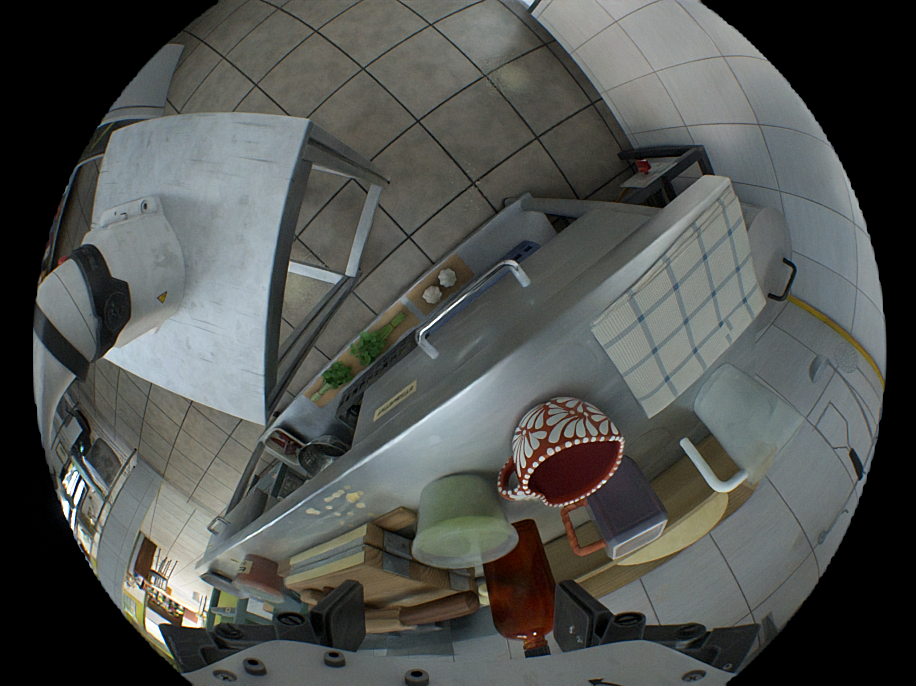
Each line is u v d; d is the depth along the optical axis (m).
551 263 0.327
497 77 0.742
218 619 1.468
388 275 1.065
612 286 0.233
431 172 0.903
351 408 1.027
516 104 0.800
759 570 0.280
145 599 2.628
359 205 0.926
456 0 0.545
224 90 0.579
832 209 0.212
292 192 0.242
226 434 1.343
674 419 0.338
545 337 0.250
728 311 0.256
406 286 1.094
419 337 0.345
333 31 0.562
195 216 0.218
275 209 0.236
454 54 0.684
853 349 0.255
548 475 0.298
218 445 1.379
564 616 0.082
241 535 0.412
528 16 0.594
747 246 0.215
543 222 0.822
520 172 0.930
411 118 0.798
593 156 0.909
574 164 0.924
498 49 0.680
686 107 0.498
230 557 0.438
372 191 0.793
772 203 0.447
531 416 0.265
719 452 0.332
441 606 0.283
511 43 0.667
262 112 0.682
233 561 0.439
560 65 0.717
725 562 0.367
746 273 0.231
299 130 0.202
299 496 0.348
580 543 0.408
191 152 0.181
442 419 0.281
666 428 0.345
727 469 0.298
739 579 0.308
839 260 0.266
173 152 0.172
